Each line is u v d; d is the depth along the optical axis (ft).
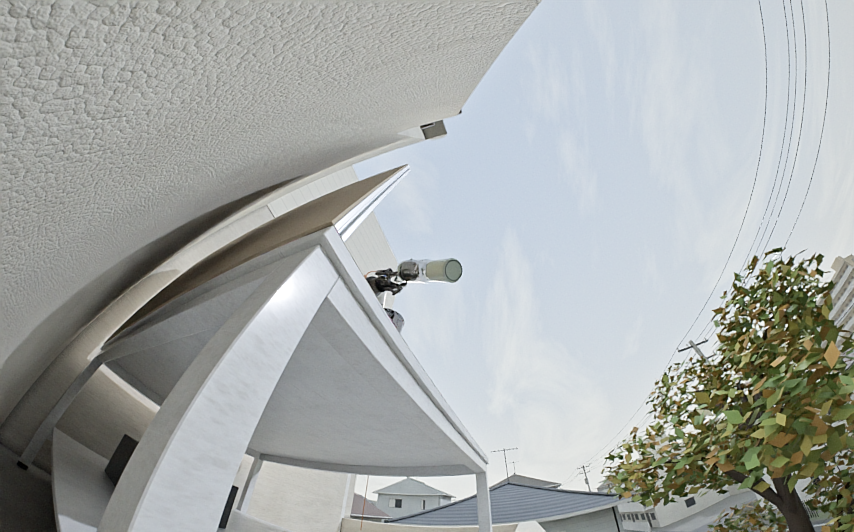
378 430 2.161
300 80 0.264
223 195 0.950
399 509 69.587
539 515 18.440
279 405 1.931
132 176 0.212
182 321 0.974
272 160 0.797
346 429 2.206
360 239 13.954
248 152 0.519
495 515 20.531
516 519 18.666
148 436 0.250
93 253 0.318
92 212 0.187
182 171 0.349
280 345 0.577
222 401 0.369
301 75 0.249
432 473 3.201
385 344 1.211
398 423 2.004
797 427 2.060
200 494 0.235
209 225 2.153
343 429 2.214
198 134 0.252
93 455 1.046
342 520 5.805
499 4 0.171
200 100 0.171
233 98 0.215
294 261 0.795
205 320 0.956
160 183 0.321
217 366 0.387
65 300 0.354
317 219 1.135
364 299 1.060
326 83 0.318
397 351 1.293
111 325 2.258
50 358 0.829
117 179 0.182
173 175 0.334
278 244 0.990
